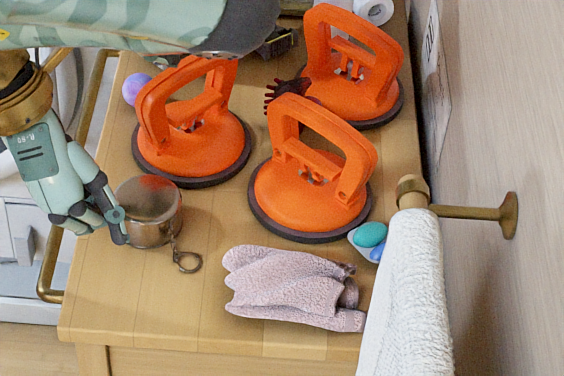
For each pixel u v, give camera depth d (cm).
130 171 99.2
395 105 107.5
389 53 100.3
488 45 80.7
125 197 91.7
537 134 64.5
